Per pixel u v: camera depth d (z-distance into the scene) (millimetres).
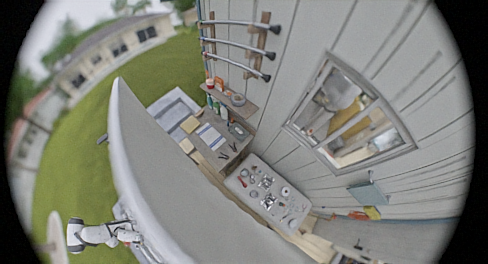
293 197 1091
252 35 425
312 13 181
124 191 94
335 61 278
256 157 1338
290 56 390
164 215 108
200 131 1122
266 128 952
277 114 740
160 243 74
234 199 1555
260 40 408
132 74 2918
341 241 601
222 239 155
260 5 262
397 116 142
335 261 872
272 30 293
